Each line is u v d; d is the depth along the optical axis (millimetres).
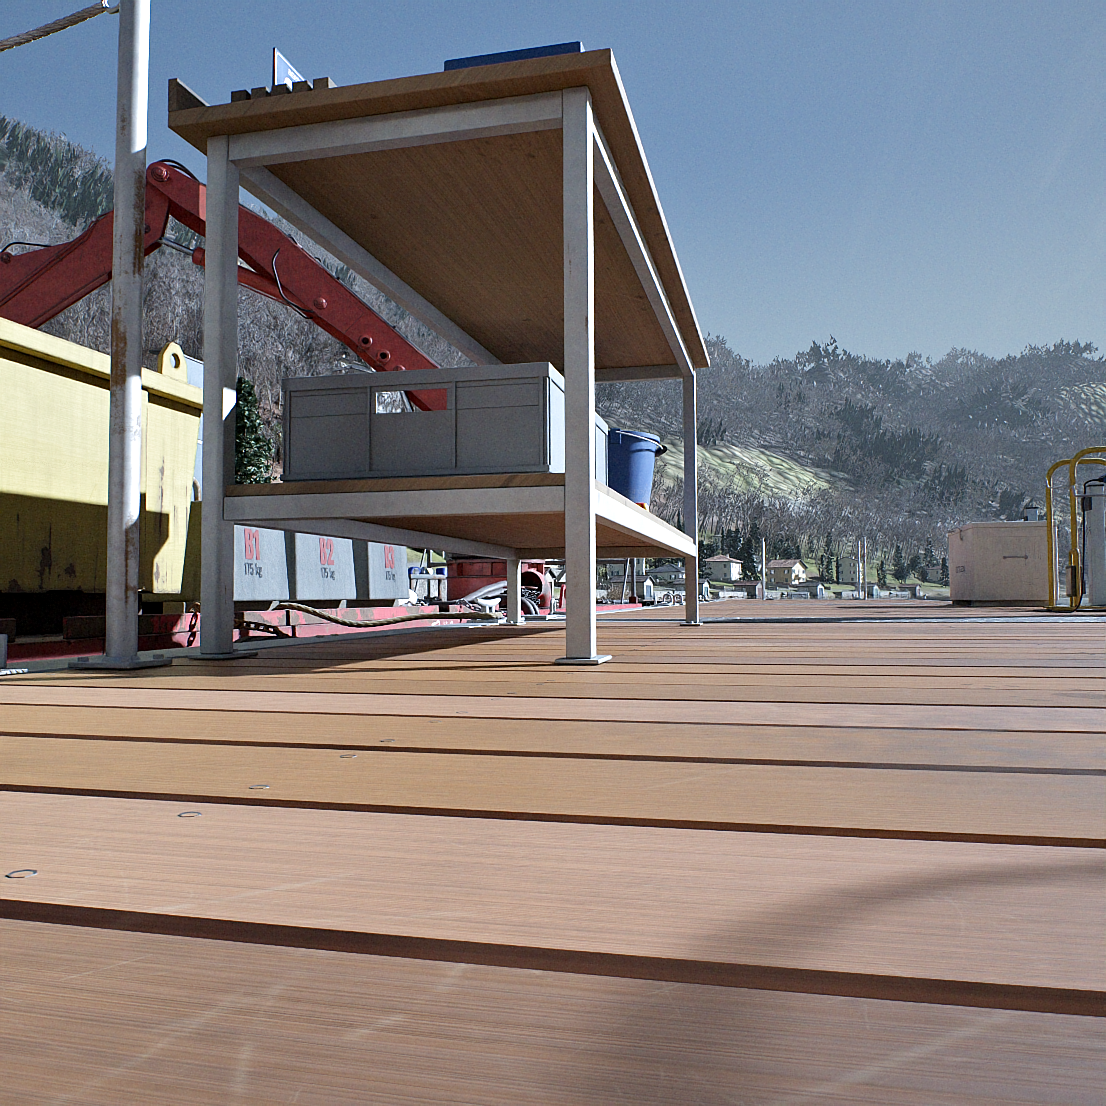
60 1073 179
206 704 795
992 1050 187
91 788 448
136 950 243
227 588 1386
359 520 1827
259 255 8244
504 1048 190
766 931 254
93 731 634
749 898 282
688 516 2797
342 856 330
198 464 4999
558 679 1029
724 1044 191
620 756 535
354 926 260
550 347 2633
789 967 230
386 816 391
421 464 1394
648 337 2535
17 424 2146
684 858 326
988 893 285
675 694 859
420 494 1307
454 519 1816
